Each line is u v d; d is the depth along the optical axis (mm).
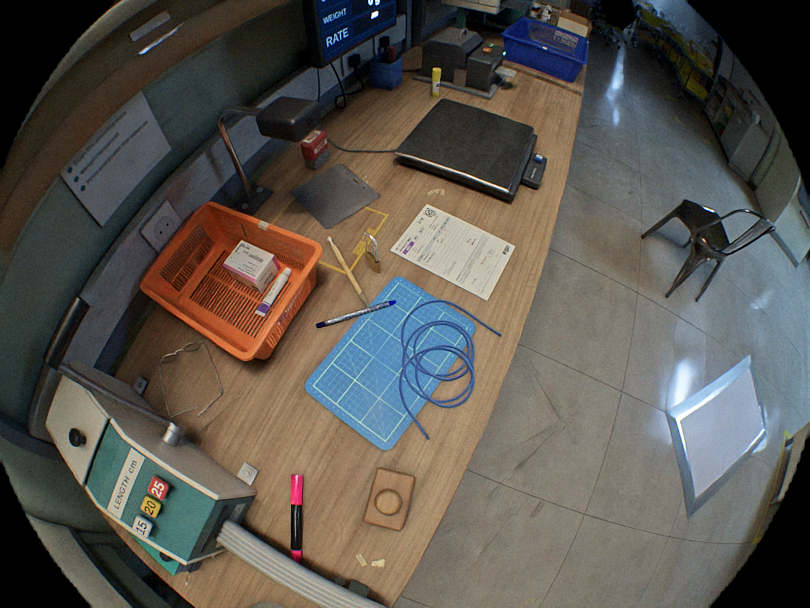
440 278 646
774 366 1389
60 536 337
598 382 1419
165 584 842
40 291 356
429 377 563
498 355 583
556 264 1686
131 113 399
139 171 486
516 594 1036
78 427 314
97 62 174
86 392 338
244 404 543
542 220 712
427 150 739
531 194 746
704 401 1335
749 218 2018
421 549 449
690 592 840
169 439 415
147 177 518
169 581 388
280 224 704
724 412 1300
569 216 1832
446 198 733
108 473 295
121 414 369
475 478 1262
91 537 487
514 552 1122
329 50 554
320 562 437
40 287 354
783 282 1720
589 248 1737
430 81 955
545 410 1374
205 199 650
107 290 488
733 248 1139
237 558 429
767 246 1888
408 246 674
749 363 1407
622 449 1281
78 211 393
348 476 499
